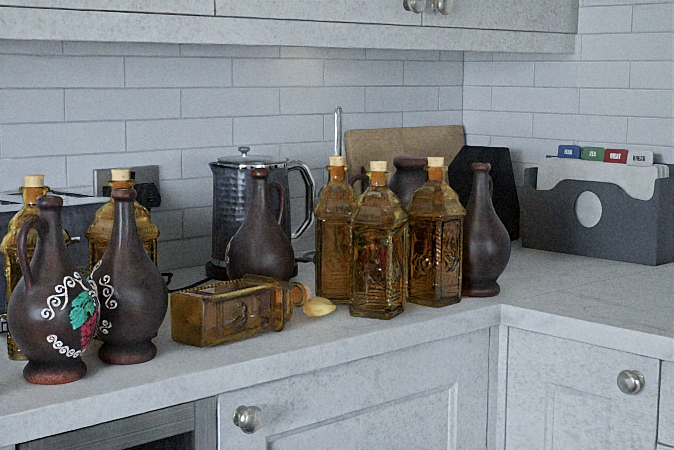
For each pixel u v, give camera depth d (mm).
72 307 1362
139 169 2095
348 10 1981
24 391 1356
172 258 2184
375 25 2039
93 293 1405
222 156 2242
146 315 1461
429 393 1820
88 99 2013
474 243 1904
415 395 1795
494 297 1939
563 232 2412
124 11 1669
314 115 2405
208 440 1497
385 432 1760
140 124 2097
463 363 1866
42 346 1361
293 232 2401
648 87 2358
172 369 1460
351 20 1989
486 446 1941
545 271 2196
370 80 2512
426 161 2021
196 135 2191
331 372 1647
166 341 1610
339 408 1668
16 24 1547
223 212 2064
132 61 2069
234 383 1492
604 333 1739
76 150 2008
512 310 1872
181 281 2068
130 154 2089
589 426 1812
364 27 2019
